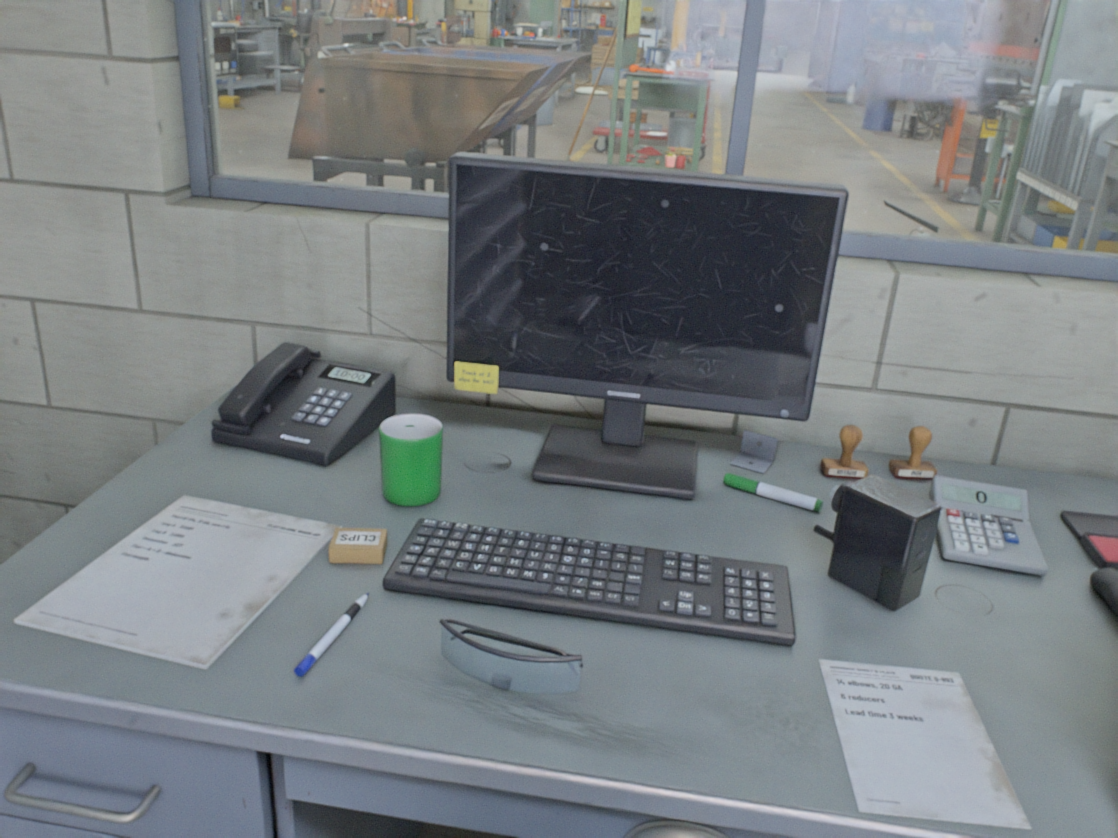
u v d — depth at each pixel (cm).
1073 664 97.6
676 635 98.3
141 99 146.7
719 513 123.0
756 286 120.1
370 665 91.0
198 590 99.8
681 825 81.0
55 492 178.8
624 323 124.6
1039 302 138.1
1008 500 124.9
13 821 94.5
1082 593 110.3
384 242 149.7
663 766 81.1
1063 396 142.9
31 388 170.5
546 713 86.3
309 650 92.5
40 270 161.0
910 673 94.6
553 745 82.6
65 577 101.2
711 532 118.4
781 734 85.6
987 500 125.1
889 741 85.3
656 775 80.1
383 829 125.8
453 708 86.2
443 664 91.8
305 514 116.5
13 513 182.3
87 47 144.8
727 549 114.8
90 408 170.3
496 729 84.0
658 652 95.5
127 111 147.8
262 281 155.5
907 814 77.5
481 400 157.8
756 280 119.8
